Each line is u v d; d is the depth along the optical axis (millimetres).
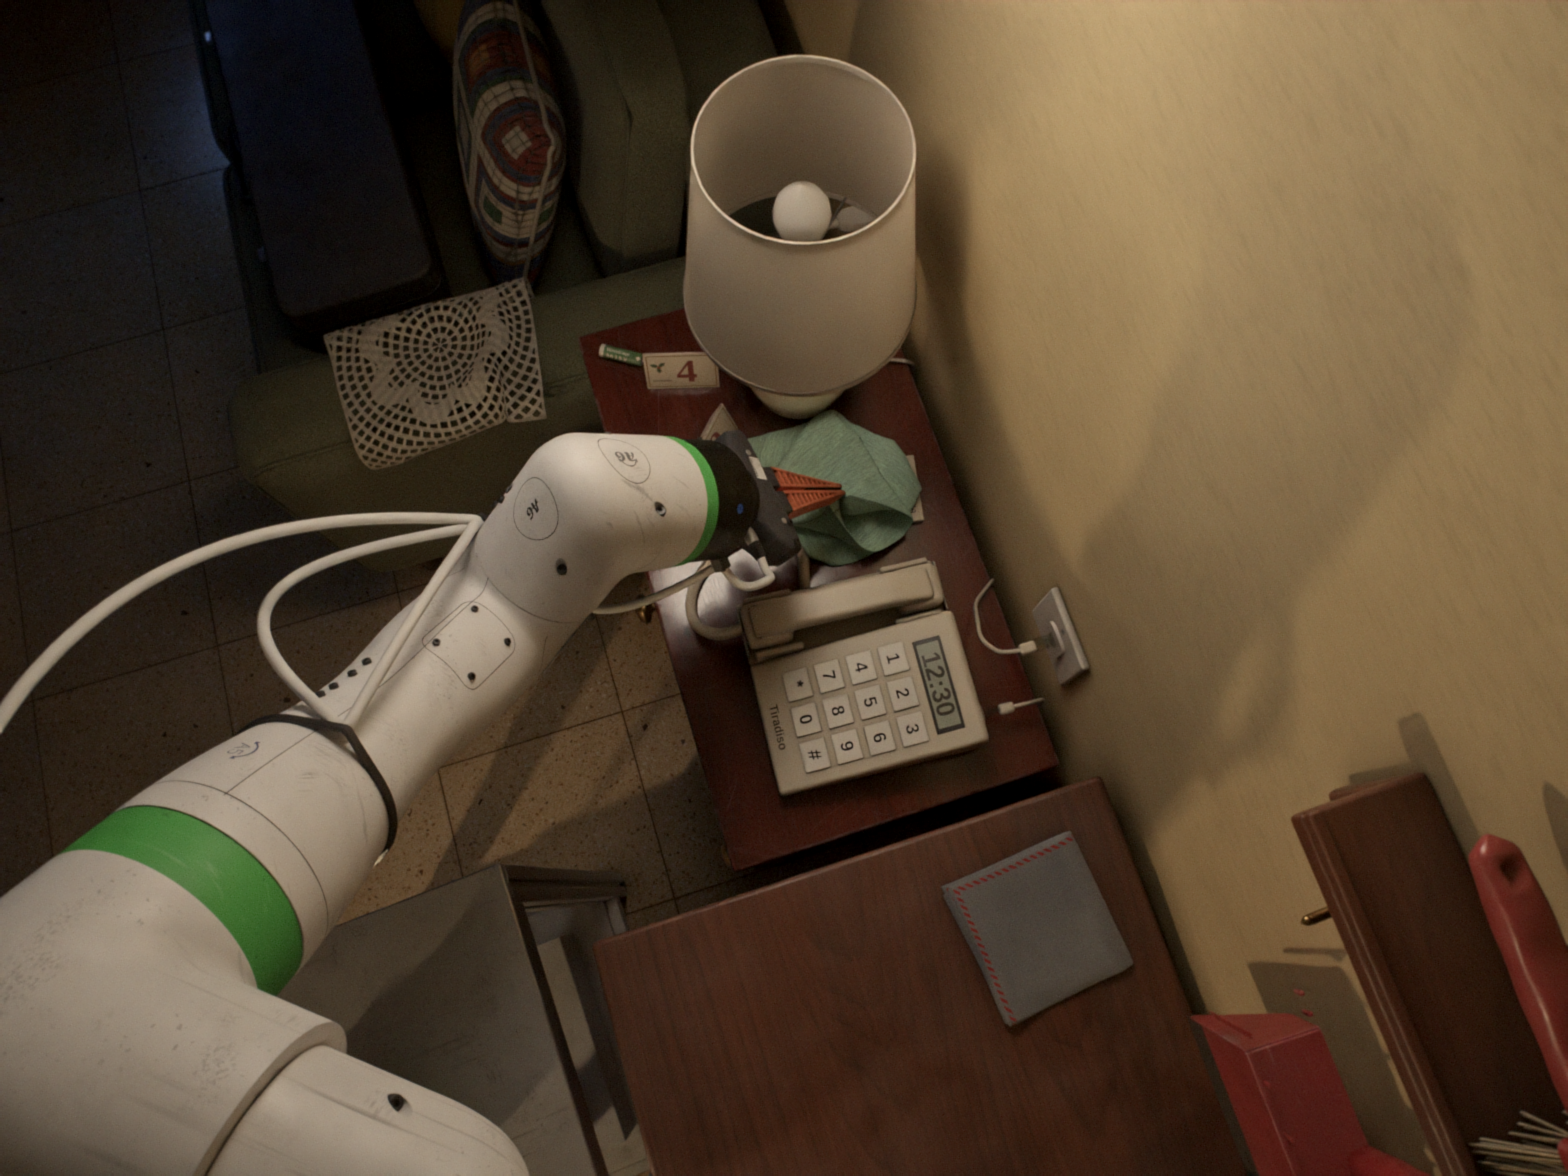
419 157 1585
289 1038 419
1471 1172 444
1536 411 376
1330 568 528
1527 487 391
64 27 2173
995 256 848
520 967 967
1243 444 573
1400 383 440
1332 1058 616
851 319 860
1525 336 371
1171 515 683
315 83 1493
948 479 1123
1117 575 800
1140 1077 866
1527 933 407
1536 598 402
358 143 1467
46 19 2178
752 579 1091
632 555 733
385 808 589
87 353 1974
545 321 1334
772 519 888
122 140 2101
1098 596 851
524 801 1765
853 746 1007
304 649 1828
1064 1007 880
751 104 852
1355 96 416
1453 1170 453
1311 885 644
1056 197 707
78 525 1883
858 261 797
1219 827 753
